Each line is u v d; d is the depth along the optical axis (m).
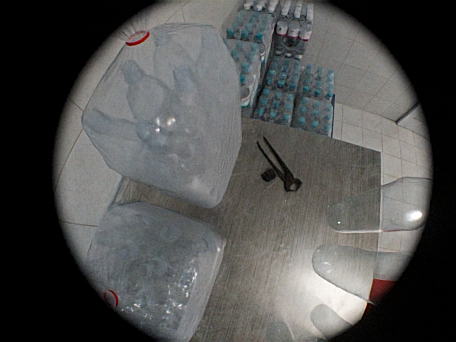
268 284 0.387
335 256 0.404
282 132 0.527
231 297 0.378
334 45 1.073
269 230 0.430
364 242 0.413
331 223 0.432
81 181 0.290
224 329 0.352
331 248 0.411
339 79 1.318
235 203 0.454
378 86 1.235
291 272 0.395
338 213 0.441
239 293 0.381
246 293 0.381
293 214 0.442
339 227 0.428
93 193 0.325
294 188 0.466
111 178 0.368
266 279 0.391
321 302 0.368
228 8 0.695
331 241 0.417
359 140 1.415
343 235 0.421
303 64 1.300
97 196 0.337
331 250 0.409
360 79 1.246
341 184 0.468
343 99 1.493
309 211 0.444
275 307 0.368
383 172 1.312
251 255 0.410
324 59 1.201
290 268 0.398
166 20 0.376
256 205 0.452
